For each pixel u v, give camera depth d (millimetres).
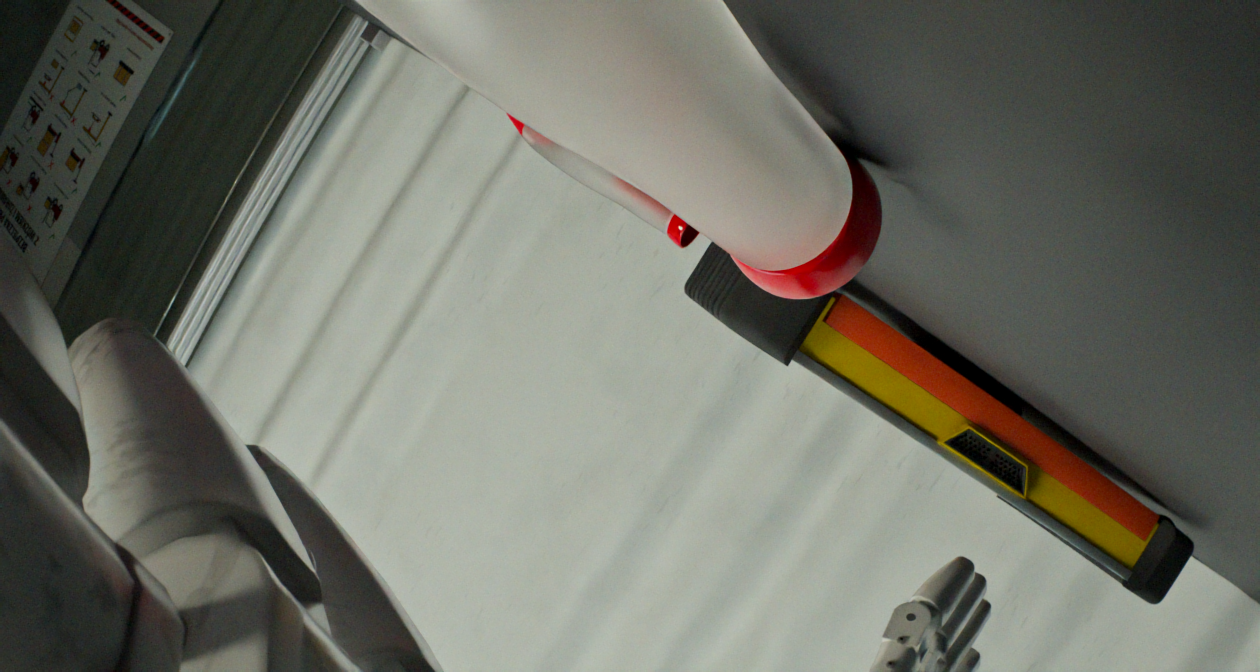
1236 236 73
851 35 92
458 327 893
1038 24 63
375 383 898
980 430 365
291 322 964
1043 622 681
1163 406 171
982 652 692
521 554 847
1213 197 69
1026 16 63
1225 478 198
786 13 99
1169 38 52
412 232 914
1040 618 682
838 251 138
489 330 883
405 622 70
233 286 1005
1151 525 376
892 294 315
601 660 817
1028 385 305
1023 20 64
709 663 789
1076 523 374
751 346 791
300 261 966
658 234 837
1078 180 88
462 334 894
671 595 795
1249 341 96
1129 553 378
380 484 906
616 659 809
